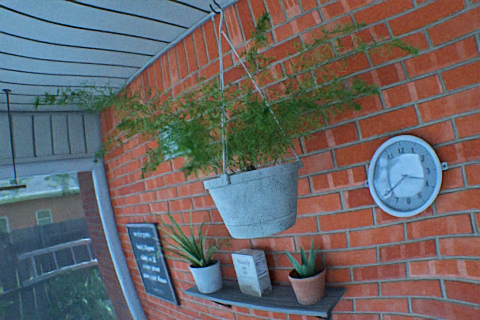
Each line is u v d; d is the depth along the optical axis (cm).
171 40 129.1
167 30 118.3
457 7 57.2
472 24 55.7
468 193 59.0
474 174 57.9
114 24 98.9
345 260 85.5
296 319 99.3
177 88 133.1
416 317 68.6
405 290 70.9
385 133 75.1
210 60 117.6
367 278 80.0
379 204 73.3
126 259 193.4
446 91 61.1
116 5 86.8
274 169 52.8
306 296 79.6
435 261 65.0
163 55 139.4
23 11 74.8
